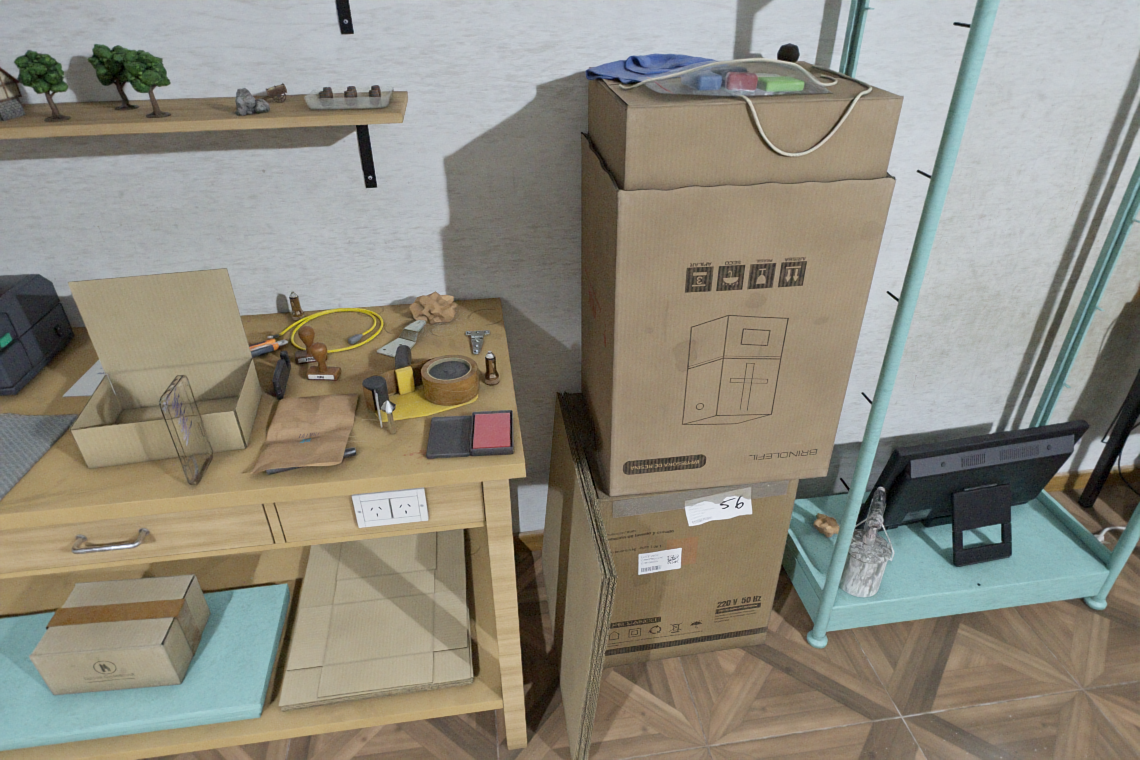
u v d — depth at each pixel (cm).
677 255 123.2
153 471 115.0
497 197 158.3
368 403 127.6
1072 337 194.5
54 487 111.8
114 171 144.0
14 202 144.2
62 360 145.8
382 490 114.7
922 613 186.1
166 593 155.1
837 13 148.5
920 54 155.5
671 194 117.1
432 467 115.3
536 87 147.4
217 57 136.1
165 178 146.1
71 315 158.0
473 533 195.0
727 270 125.8
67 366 143.7
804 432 148.0
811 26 149.1
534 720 168.5
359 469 115.1
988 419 216.1
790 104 113.3
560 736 165.1
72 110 129.5
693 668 180.2
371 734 165.9
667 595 169.1
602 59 146.5
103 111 128.5
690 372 136.1
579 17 141.8
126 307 120.5
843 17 149.1
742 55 150.1
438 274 165.7
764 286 128.4
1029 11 154.1
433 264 164.2
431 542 188.0
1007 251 185.5
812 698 172.8
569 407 173.4
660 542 159.7
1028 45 158.0
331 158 148.8
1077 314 192.2
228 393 132.7
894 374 141.5
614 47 145.6
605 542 134.7
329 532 122.1
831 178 120.8
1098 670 178.8
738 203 119.6
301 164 148.5
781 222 122.4
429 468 115.1
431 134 149.2
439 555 184.5
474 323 158.4
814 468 153.7
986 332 198.5
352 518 121.3
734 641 183.0
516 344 178.5
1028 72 161.2
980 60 111.1
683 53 148.2
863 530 181.6
